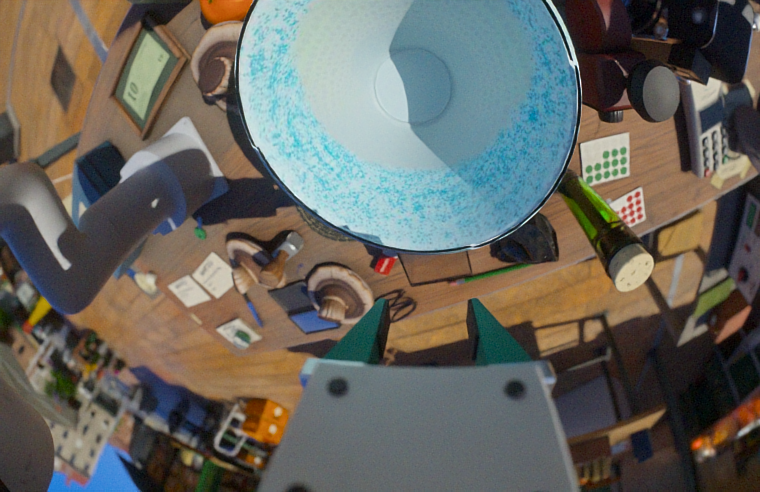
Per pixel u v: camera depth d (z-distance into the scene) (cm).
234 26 20.3
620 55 13.1
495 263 39.6
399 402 6.9
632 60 12.7
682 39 8.6
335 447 5.7
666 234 82.0
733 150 17.8
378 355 13.6
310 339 60.1
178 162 29.2
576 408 199.6
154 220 28.0
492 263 39.7
